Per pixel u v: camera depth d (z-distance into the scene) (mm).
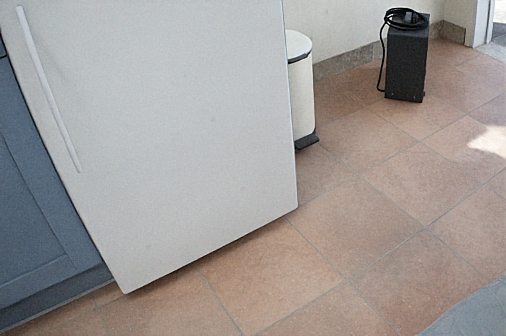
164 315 1065
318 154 1507
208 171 1005
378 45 1985
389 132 1562
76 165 768
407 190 1319
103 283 1149
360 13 1837
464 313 956
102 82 758
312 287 1089
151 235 1014
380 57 2035
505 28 2282
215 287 1122
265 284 1113
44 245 919
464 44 2111
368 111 1683
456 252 1107
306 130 1526
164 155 917
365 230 1216
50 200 863
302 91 1417
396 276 1079
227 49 862
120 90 786
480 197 1252
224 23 826
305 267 1141
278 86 982
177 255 1096
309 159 1491
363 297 1045
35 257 920
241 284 1121
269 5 856
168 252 1073
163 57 798
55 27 655
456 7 2038
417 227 1198
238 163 1042
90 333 1033
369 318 995
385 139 1532
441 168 1379
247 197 1120
